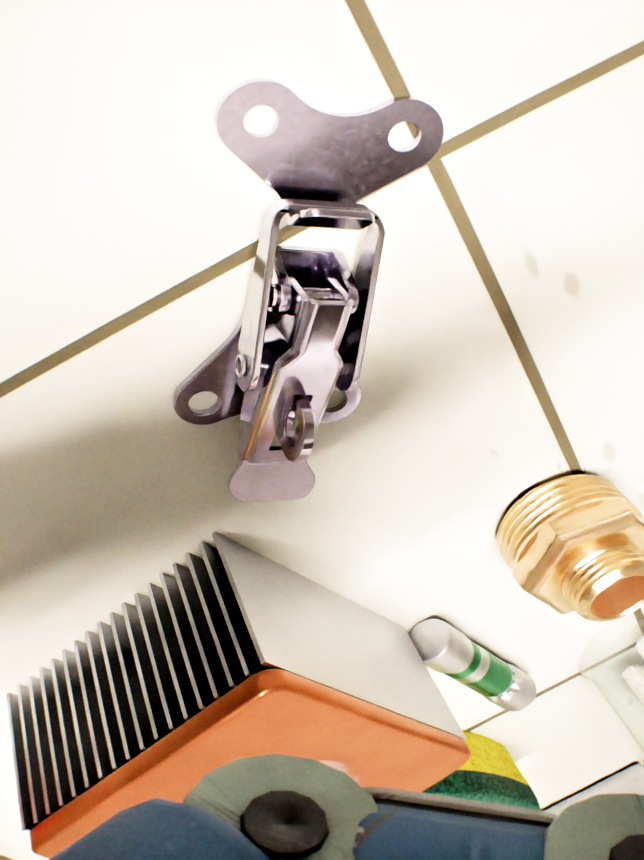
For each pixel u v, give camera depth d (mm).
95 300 148
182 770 169
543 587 204
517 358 186
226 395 167
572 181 161
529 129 152
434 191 154
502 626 251
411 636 235
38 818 177
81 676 193
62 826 171
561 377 194
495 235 164
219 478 183
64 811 173
